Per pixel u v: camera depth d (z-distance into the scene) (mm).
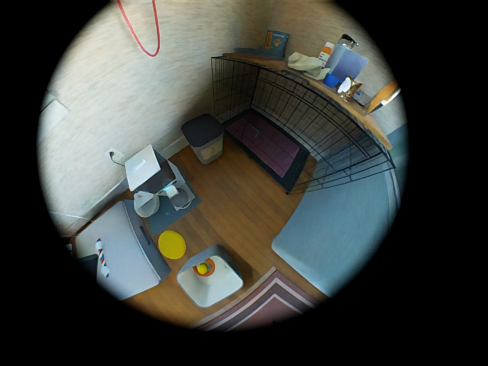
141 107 369
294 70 262
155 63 277
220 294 198
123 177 513
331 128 522
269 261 361
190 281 251
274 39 383
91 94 165
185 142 790
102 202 421
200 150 536
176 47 278
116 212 368
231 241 455
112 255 208
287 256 232
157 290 208
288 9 222
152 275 213
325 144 626
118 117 306
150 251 328
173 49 278
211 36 317
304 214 371
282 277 277
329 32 183
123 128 355
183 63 358
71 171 190
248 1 207
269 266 341
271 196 611
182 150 811
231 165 745
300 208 441
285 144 834
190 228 493
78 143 193
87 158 252
